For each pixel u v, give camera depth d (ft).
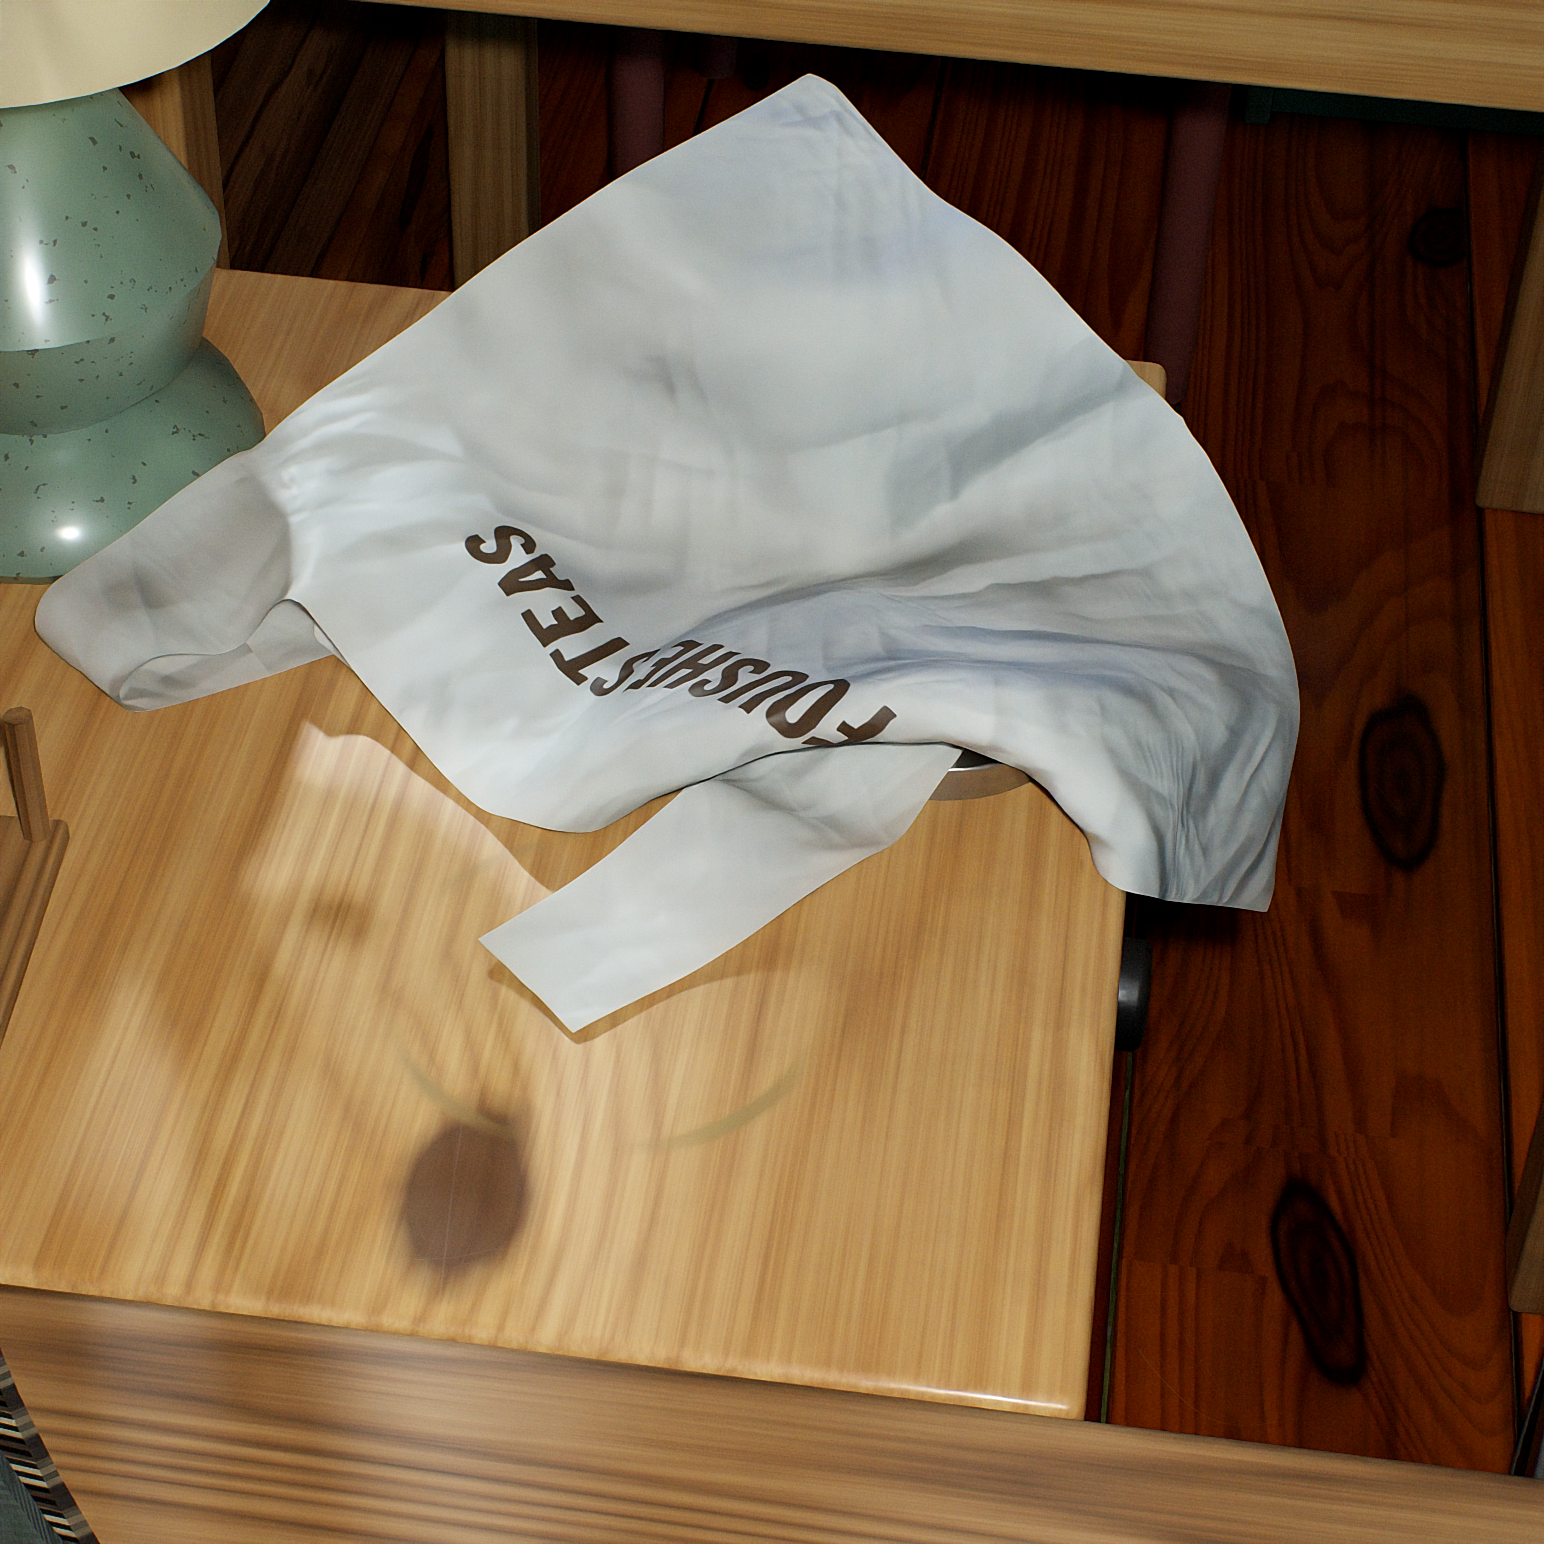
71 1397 2.387
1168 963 5.709
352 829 3.013
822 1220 2.682
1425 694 6.271
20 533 3.227
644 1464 2.358
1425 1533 2.334
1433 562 6.577
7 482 3.239
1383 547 6.608
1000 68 7.980
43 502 3.234
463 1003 2.853
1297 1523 2.337
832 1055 2.820
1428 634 6.406
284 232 6.512
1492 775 6.119
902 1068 2.811
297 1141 2.729
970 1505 2.340
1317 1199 5.317
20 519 3.227
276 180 6.096
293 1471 2.344
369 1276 2.625
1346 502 6.717
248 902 2.938
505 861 2.987
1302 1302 5.158
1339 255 7.405
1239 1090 5.491
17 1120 2.737
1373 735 6.177
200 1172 2.701
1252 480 6.763
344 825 3.017
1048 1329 2.606
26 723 2.861
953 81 7.927
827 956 2.909
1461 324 7.213
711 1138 2.745
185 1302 2.609
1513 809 6.034
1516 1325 5.150
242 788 3.050
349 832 3.010
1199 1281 5.183
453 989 2.865
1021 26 3.849
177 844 2.991
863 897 2.966
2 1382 1.937
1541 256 6.302
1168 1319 5.125
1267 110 7.787
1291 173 7.660
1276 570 6.542
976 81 7.931
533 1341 2.587
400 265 6.903
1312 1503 2.350
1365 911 5.821
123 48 2.854
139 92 4.015
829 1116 2.768
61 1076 2.775
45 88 2.834
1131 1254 5.220
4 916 2.878
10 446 3.251
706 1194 2.699
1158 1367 5.054
